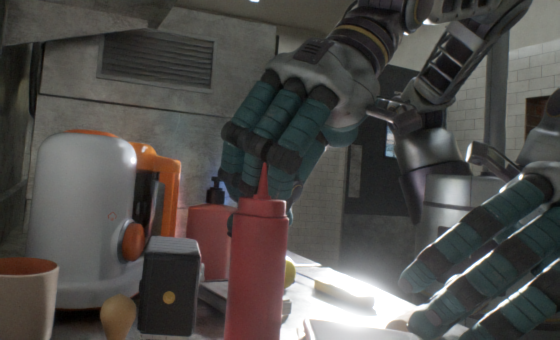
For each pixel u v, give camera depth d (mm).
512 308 378
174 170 680
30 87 1183
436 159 1173
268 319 381
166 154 931
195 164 950
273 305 384
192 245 484
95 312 546
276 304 386
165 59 934
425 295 1120
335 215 4670
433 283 1097
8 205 941
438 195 1110
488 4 706
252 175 491
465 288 400
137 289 608
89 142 554
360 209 3087
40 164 564
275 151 459
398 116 465
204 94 963
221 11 4331
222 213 731
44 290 417
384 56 529
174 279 416
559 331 977
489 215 411
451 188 1079
